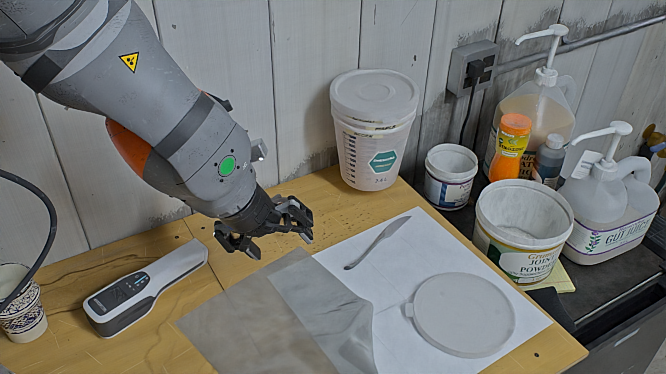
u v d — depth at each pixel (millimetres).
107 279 1055
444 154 1371
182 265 1011
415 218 1189
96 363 921
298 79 1144
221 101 738
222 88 1066
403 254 1110
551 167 1223
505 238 1084
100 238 1113
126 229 1133
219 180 671
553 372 918
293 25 1070
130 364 920
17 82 877
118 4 551
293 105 1174
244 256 1103
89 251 1109
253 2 1002
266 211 831
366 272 1074
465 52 1298
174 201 1155
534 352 946
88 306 937
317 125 1238
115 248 1116
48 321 983
